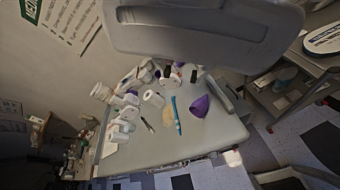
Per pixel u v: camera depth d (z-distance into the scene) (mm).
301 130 652
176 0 54
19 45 328
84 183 2274
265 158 737
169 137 273
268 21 55
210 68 117
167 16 75
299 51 287
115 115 559
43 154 1755
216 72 828
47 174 2718
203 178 945
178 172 1119
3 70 384
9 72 396
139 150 315
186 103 295
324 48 215
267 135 807
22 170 2275
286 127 738
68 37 392
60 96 656
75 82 604
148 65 490
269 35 64
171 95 352
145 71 460
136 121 403
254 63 88
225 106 199
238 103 406
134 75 493
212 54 93
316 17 284
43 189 2413
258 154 783
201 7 55
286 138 704
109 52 517
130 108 381
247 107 378
